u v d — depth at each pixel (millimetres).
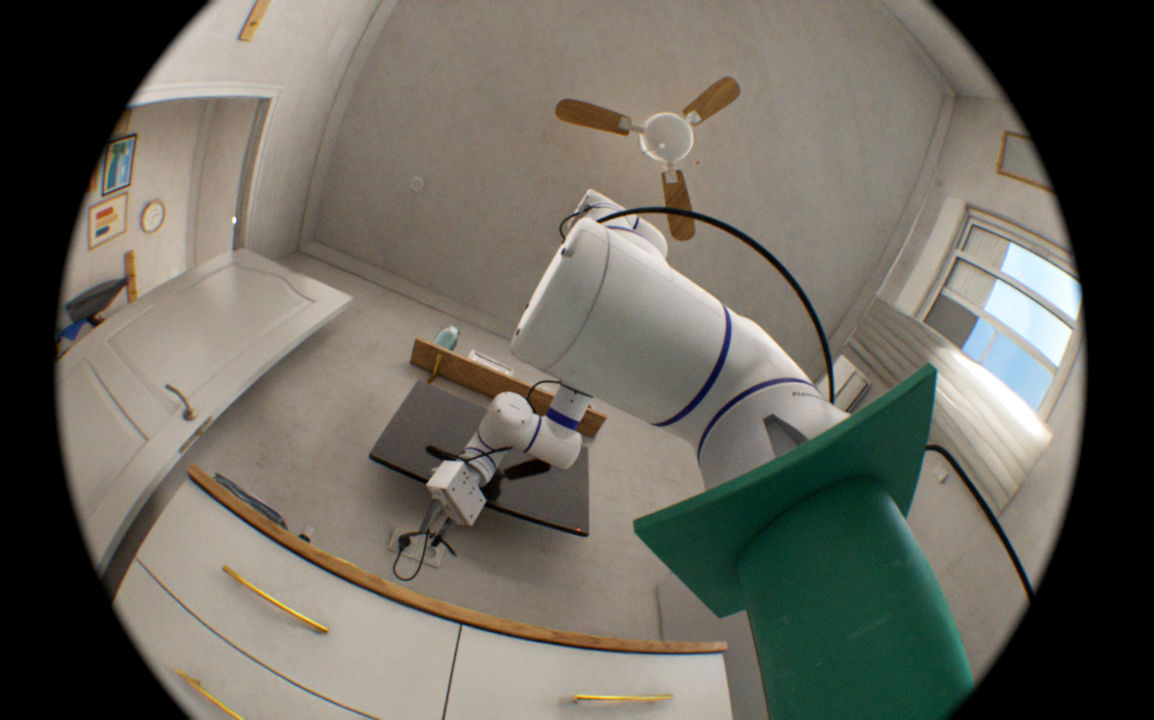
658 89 1513
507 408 820
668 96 1530
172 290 833
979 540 690
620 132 1407
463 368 1632
